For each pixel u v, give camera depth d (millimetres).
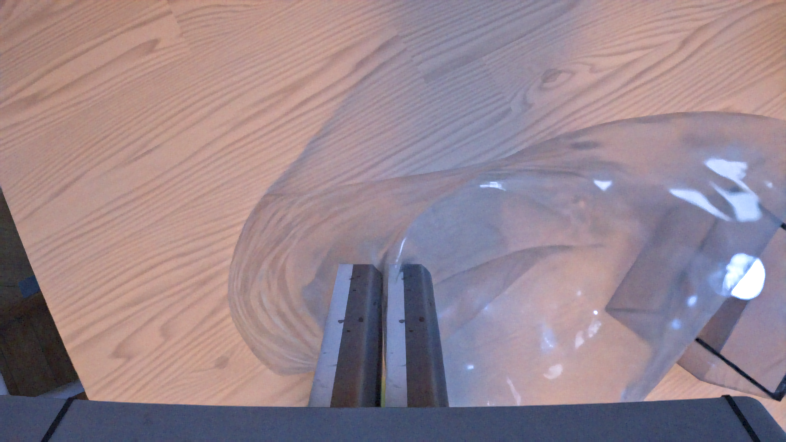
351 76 358
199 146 354
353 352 91
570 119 354
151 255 346
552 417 60
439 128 354
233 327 341
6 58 362
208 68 359
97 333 341
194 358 339
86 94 358
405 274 119
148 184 351
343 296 109
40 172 353
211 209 349
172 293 344
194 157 353
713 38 360
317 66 359
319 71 358
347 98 356
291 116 355
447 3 363
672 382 336
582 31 361
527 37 360
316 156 352
